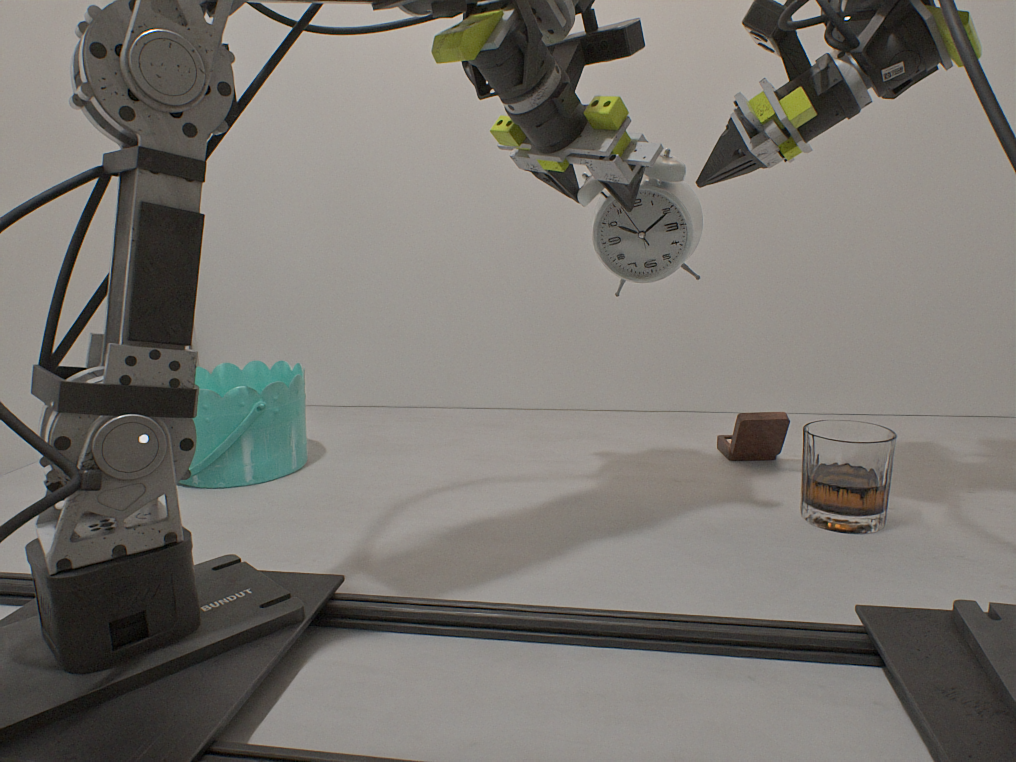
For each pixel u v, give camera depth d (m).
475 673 0.499
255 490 0.870
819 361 1.135
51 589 0.436
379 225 1.206
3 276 0.950
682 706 0.459
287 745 0.433
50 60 1.023
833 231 1.091
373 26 0.646
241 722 0.455
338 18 1.145
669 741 0.428
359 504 0.817
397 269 1.217
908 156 1.053
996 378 1.097
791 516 0.752
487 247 1.183
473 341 1.221
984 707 0.411
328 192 1.208
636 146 0.641
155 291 0.445
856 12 0.638
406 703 0.469
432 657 0.519
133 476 0.449
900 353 1.112
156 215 0.439
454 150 1.159
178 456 0.473
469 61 0.607
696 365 1.168
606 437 1.053
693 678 0.487
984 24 1.003
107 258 1.138
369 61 1.152
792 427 1.080
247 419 0.860
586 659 0.512
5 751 0.395
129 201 0.453
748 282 1.127
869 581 0.612
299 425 0.930
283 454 0.908
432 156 1.167
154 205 0.438
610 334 1.180
